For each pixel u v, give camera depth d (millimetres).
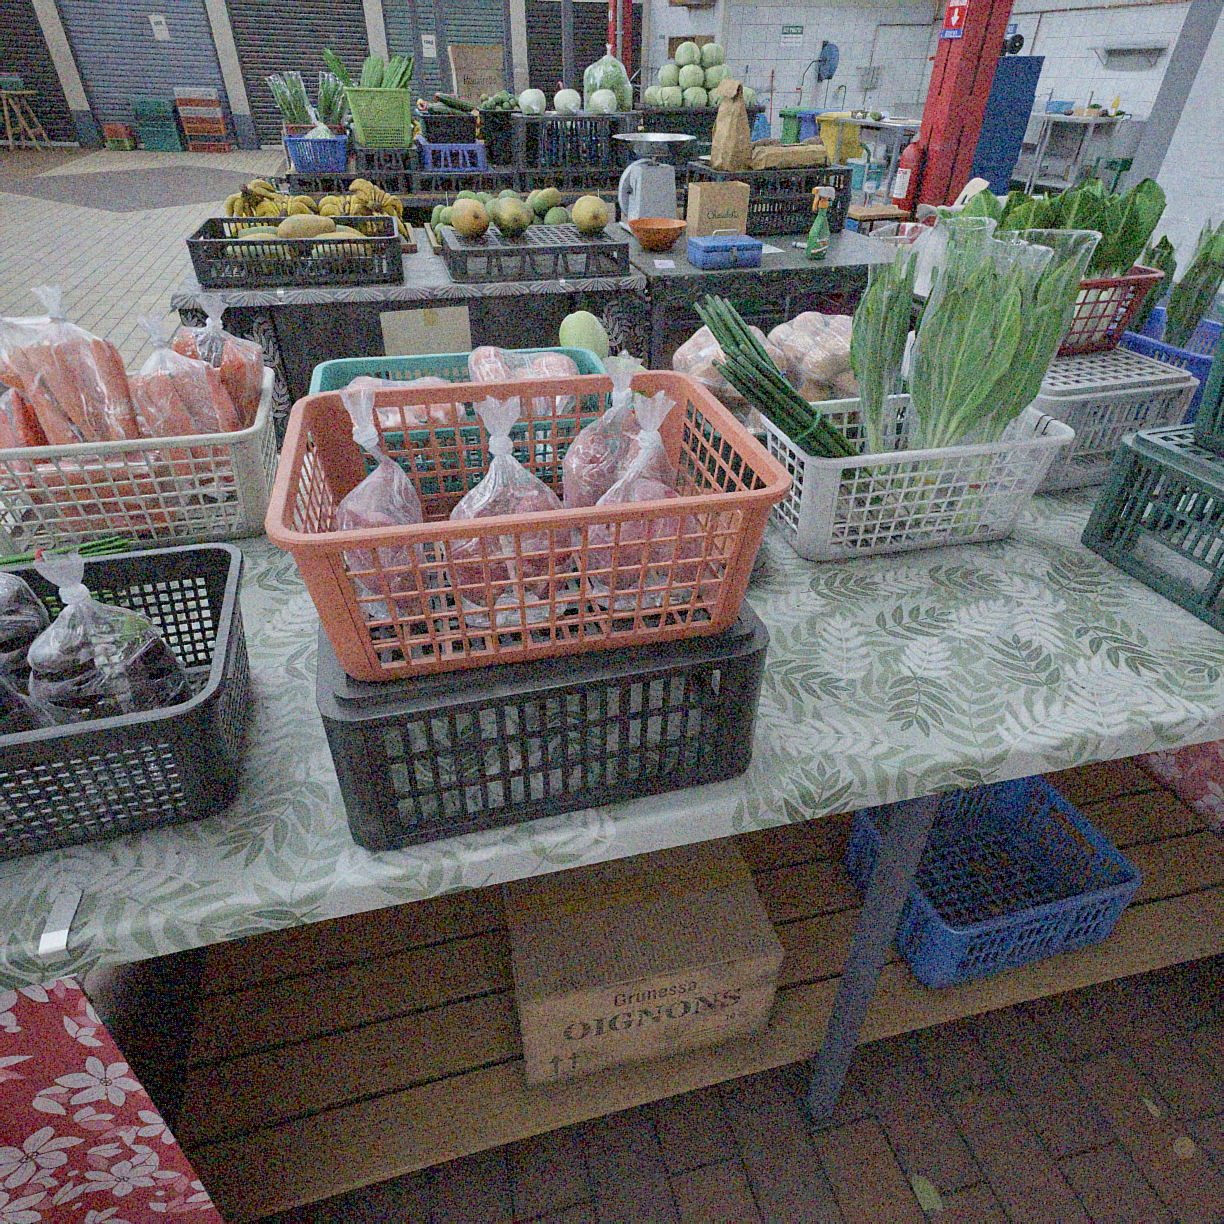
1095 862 1479
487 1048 1302
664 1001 1190
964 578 1108
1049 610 1045
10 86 12412
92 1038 719
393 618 607
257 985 1399
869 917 1055
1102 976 1423
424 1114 1223
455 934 1467
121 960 664
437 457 822
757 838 1653
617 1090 1252
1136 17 9217
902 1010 1363
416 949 1458
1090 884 1503
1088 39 9819
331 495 781
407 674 648
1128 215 1258
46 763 652
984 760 827
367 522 672
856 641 985
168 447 1062
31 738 622
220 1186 1151
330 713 631
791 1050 1305
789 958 1435
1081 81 9966
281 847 720
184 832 734
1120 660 960
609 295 2641
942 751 829
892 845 971
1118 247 1299
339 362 1042
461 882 720
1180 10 8744
